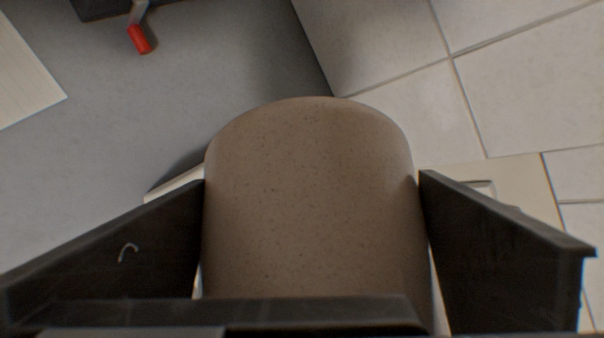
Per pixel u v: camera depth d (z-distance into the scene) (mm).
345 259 87
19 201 241
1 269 232
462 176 367
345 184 96
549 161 295
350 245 89
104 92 281
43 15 260
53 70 261
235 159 106
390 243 93
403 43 335
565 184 295
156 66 308
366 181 98
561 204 306
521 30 266
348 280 85
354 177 98
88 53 276
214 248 100
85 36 276
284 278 86
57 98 260
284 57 393
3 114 240
